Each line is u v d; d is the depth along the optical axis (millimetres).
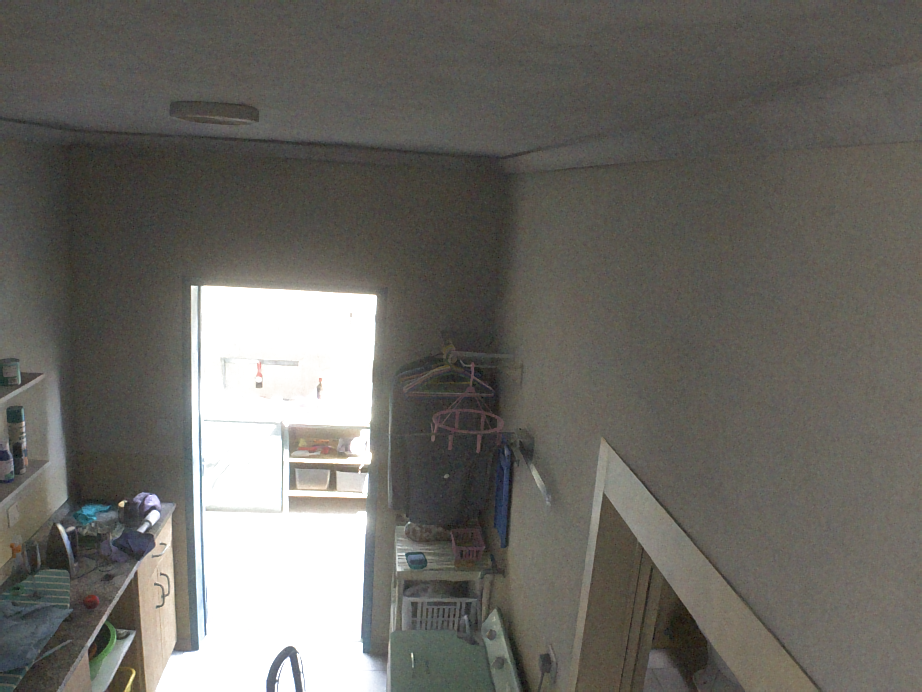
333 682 3605
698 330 1280
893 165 779
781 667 935
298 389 5737
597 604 1809
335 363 5728
